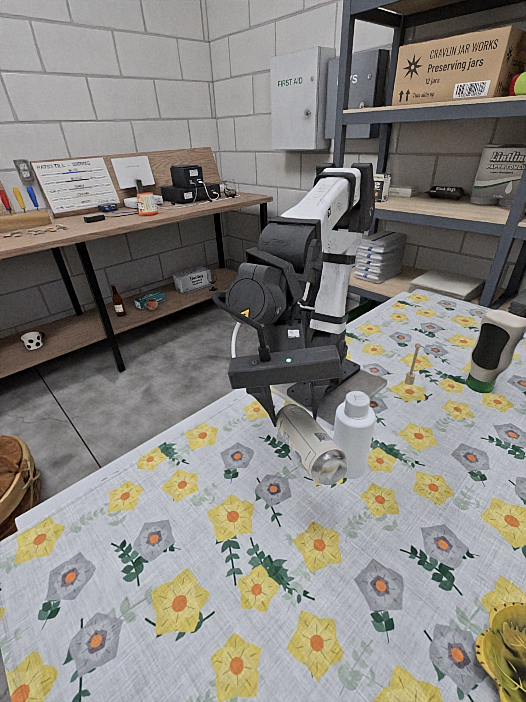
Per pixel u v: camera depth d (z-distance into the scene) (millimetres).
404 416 724
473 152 1585
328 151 2111
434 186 1635
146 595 463
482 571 470
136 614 445
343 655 402
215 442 685
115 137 2271
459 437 670
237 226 3027
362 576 471
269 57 2147
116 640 423
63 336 2202
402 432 687
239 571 483
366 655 401
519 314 1407
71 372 2209
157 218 1963
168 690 383
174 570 488
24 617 447
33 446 1689
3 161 1941
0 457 1238
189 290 2720
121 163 2205
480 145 1556
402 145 1792
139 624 436
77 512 570
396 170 1863
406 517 539
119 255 2581
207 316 2799
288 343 451
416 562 483
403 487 584
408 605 441
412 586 459
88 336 2189
